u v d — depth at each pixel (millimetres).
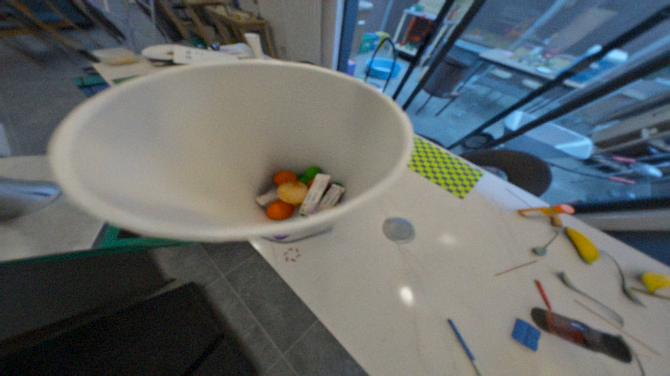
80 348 471
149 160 145
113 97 124
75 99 1842
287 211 368
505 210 519
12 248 319
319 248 398
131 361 523
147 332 612
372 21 3385
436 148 656
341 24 1518
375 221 453
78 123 105
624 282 417
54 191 380
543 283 404
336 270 374
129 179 115
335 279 364
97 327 529
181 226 76
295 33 1786
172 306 756
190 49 827
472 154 872
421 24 3201
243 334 904
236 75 184
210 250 1122
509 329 344
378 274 379
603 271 437
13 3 1764
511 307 368
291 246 394
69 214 364
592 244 442
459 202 519
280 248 389
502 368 309
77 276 682
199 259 1085
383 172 142
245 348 875
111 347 516
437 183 551
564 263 439
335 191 360
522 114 1614
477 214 500
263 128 275
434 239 440
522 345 331
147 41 2867
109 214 74
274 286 1042
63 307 584
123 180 109
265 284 1044
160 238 485
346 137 264
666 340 361
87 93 1523
